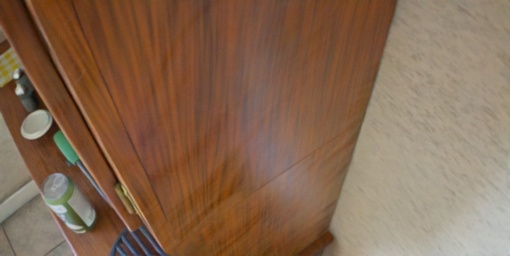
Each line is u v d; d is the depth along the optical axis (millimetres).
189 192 410
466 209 482
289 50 332
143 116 287
